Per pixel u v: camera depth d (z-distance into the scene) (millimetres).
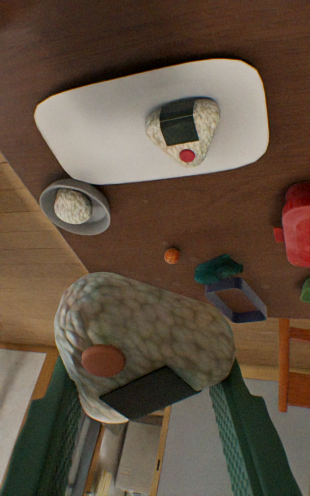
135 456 4546
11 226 2037
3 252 2290
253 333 2483
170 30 342
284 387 1028
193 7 321
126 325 138
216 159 435
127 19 341
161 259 651
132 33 351
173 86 377
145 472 4401
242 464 121
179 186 500
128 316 140
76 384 159
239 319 738
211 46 346
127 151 458
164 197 523
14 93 434
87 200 523
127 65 379
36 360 3557
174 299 156
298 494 107
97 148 464
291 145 415
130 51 366
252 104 370
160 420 4727
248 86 356
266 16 314
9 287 2689
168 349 142
